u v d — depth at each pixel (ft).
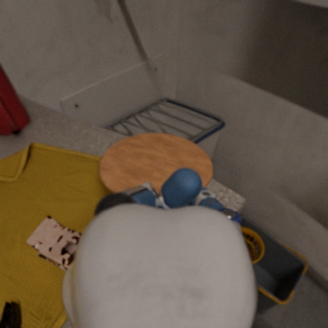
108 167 0.701
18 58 1.421
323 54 1.654
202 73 2.380
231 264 0.246
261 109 2.312
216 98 2.567
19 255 0.849
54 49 1.532
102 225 0.246
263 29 1.769
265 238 3.444
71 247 0.778
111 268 0.226
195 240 0.241
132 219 0.243
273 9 1.665
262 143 2.724
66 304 0.307
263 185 3.338
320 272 3.781
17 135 1.180
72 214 0.911
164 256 0.227
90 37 1.650
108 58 1.858
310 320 3.750
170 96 2.862
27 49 1.427
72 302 0.283
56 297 0.786
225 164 3.530
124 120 2.455
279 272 3.766
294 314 3.792
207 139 2.509
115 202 0.277
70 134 1.141
